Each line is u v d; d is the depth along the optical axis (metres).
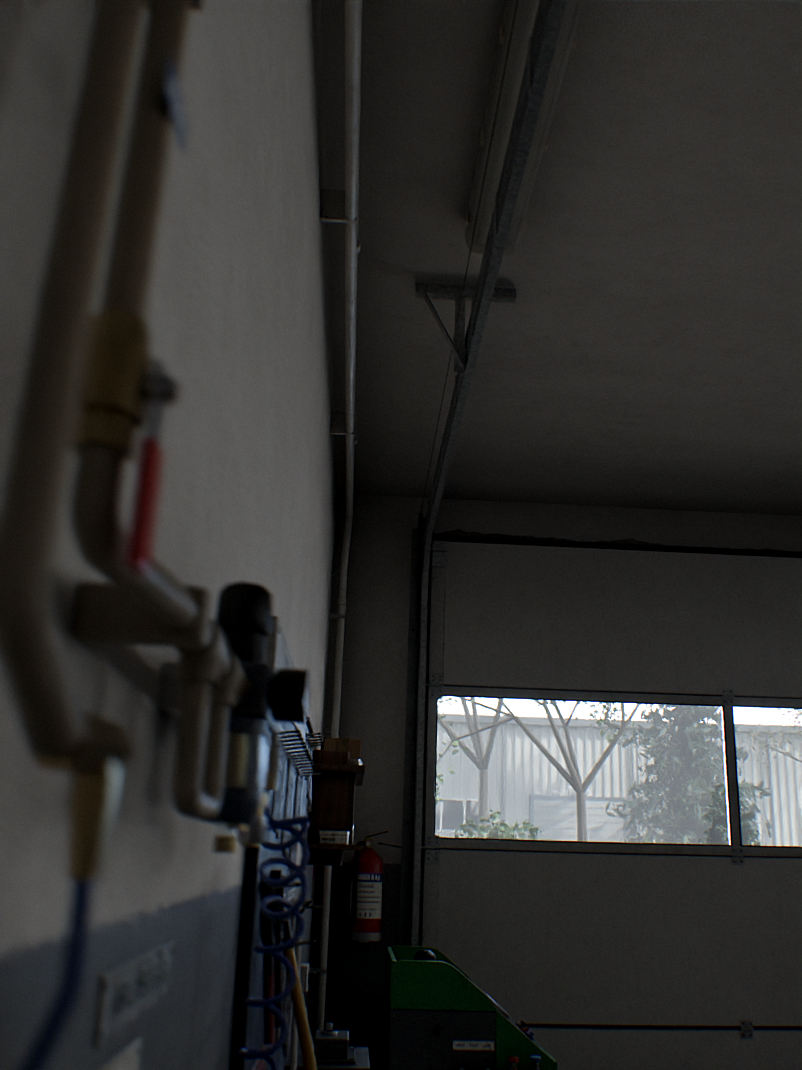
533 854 4.633
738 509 5.247
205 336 0.932
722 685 4.937
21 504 0.329
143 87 0.480
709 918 4.580
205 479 0.974
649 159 2.642
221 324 1.026
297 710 0.810
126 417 0.425
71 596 0.542
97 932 0.626
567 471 4.815
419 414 4.248
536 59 1.956
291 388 1.951
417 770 4.687
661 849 4.669
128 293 0.443
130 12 0.404
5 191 0.414
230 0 0.966
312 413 2.684
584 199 2.817
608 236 2.982
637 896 4.596
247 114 1.133
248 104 1.136
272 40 1.333
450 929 4.508
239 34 1.037
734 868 4.658
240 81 1.064
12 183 0.422
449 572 5.049
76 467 0.417
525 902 4.562
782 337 3.515
